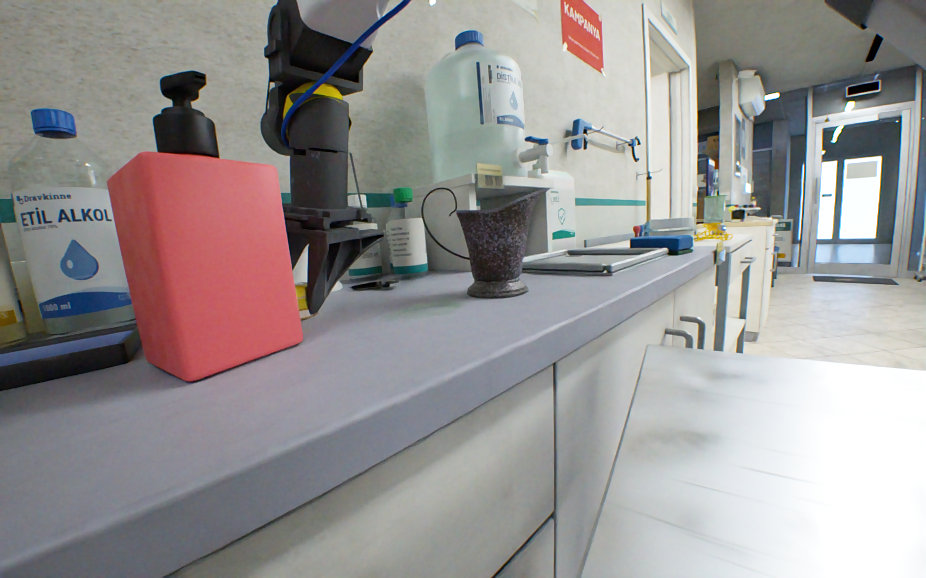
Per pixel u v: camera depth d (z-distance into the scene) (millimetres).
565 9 1107
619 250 623
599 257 607
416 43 722
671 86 2279
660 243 593
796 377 208
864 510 107
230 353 191
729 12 2417
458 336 224
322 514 138
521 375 206
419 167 755
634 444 165
